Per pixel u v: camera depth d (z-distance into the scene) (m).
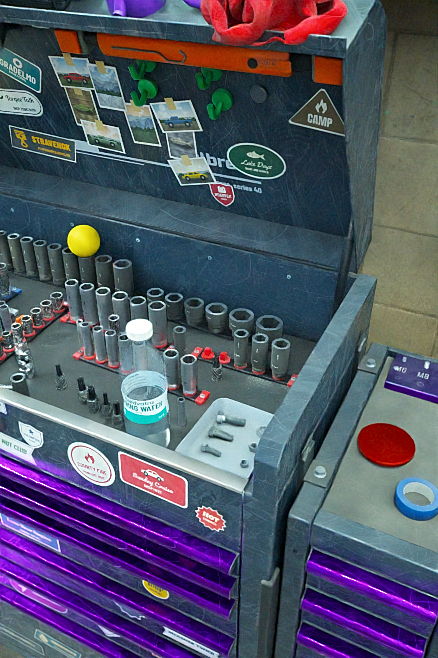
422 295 1.465
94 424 0.867
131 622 1.108
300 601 0.875
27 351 1.024
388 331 1.558
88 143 1.186
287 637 0.937
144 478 0.853
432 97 1.234
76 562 1.085
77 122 1.156
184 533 0.879
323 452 0.873
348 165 0.801
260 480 0.743
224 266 1.142
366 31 0.709
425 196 1.341
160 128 1.079
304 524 0.781
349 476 0.853
